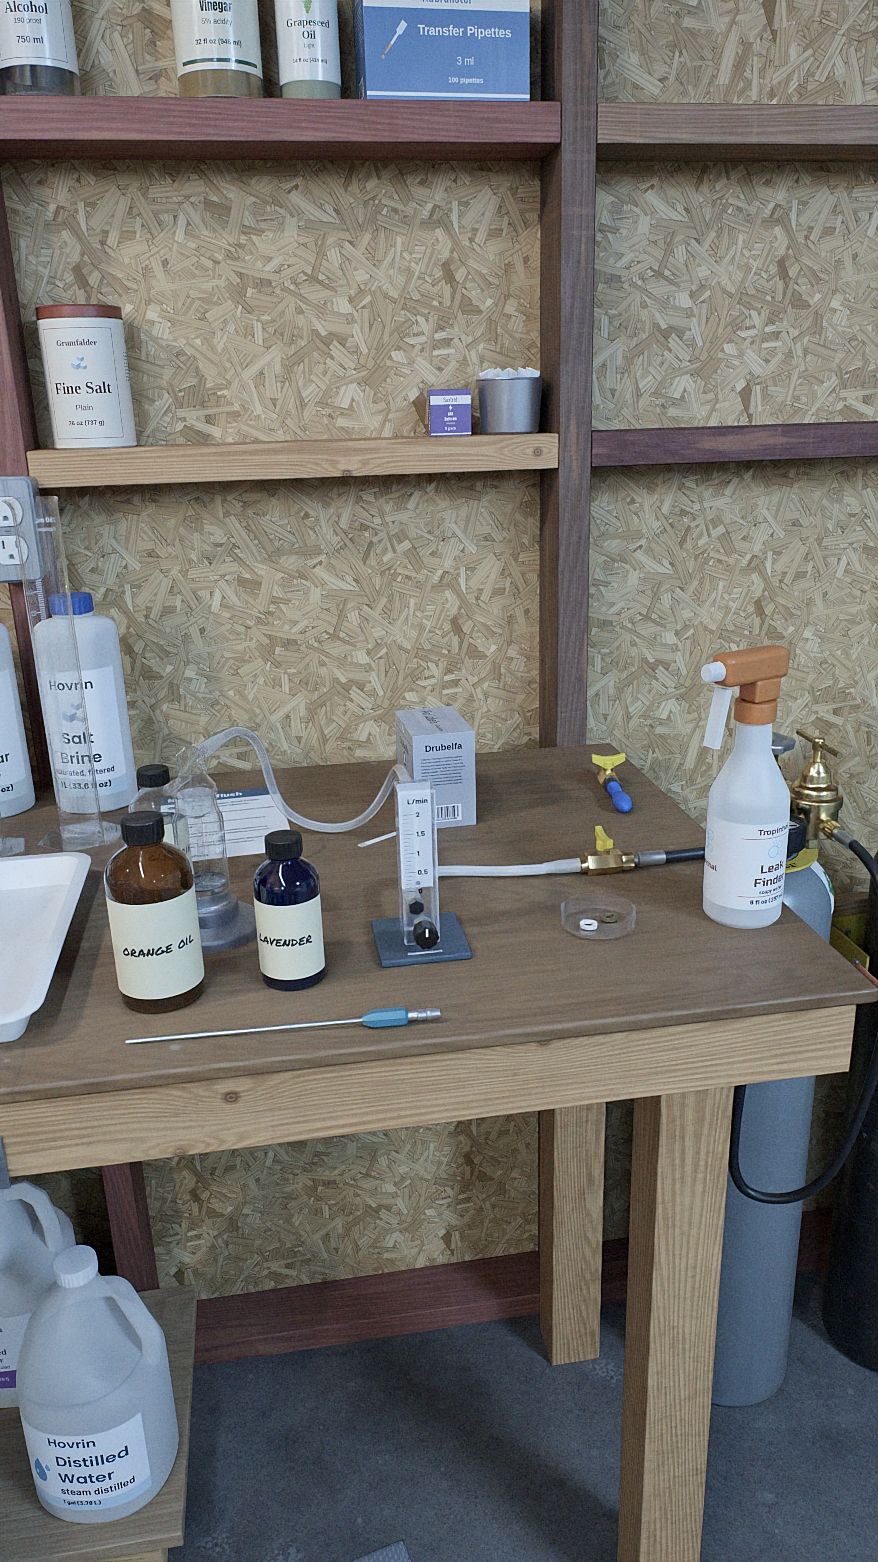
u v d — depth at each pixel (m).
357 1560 1.296
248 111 1.076
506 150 1.156
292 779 1.256
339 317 1.232
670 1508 1.161
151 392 1.225
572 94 1.119
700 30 1.198
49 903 0.952
